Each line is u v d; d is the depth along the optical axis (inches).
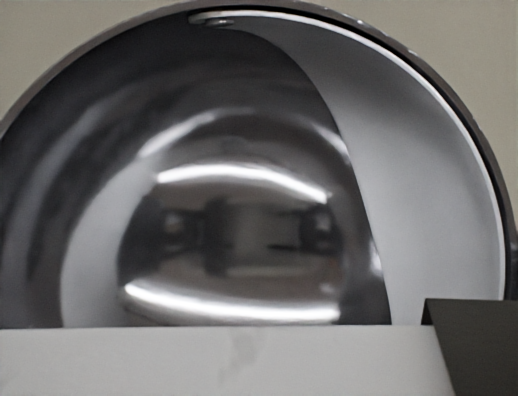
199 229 5.18
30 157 4.19
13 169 4.09
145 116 4.68
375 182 4.82
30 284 4.46
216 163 5.05
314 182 5.06
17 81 5.00
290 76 4.58
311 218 5.14
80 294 4.77
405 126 4.41
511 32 5.30
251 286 5.22
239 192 5.15
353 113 4.60
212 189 5.12
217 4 3.58
